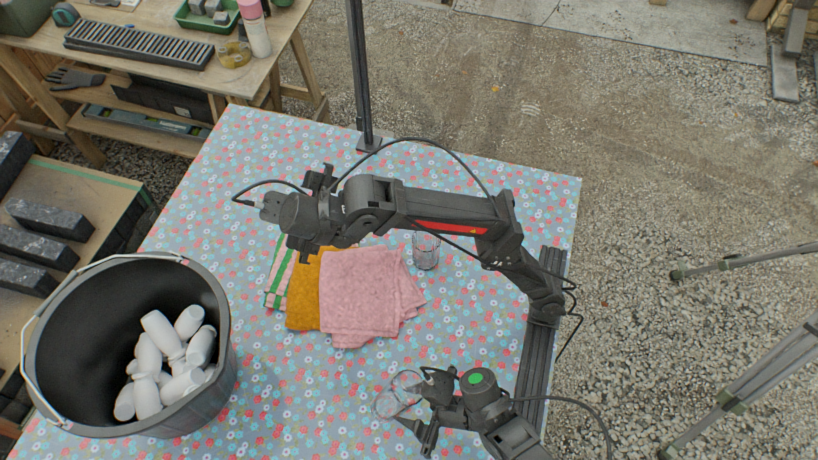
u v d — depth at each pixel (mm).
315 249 948
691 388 2067
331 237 817
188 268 1039
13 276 1550
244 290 1303
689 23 3152
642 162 2631
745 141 2696
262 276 1322
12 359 1509
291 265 1302
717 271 2325
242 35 1944
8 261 1574
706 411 2031
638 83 2901
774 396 2057
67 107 2829
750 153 2655
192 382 1055
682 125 2752
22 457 1114
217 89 1817
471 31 3127
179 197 1444
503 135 2723
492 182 1466
